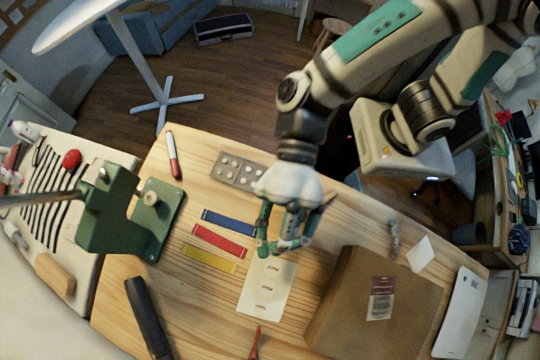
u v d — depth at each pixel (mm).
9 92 572
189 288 425
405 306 343
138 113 1475
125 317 413
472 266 422
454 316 377
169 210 430
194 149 466
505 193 624
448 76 189
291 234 265
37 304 336
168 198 434
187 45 1592
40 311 324
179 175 448
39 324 285
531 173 545
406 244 434
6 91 538
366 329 339
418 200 1369
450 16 62
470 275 391
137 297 372
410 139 379
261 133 1433
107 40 1263
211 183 454
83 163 466
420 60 258
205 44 1572
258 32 1611
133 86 1525
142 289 387
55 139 484
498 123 699
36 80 852
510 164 641
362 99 420
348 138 651
